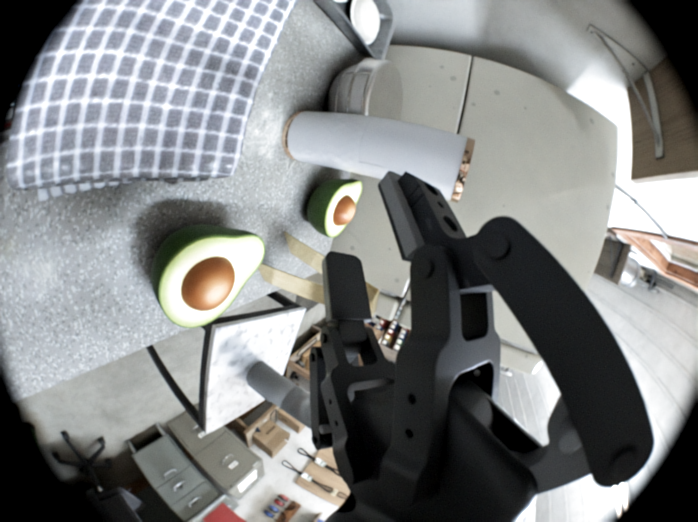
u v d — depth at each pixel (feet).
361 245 1.440
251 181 0.662
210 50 0.194
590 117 0.611
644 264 2.207
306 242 1.131
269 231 0.842
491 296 0.177
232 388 1.596
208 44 0.183
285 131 0.675
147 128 0.194
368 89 0.659
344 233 1.476
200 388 1.333
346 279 0.359
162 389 2.834
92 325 0.243
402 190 0.235
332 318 0.307
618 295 3.765
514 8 0.413
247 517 2.175
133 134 0.174
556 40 0.434
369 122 0.570
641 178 0.355
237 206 0.648
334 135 0.605
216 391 1.390
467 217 1.137
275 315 1.961
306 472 4.290
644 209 0.991
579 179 0.770
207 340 1.311
